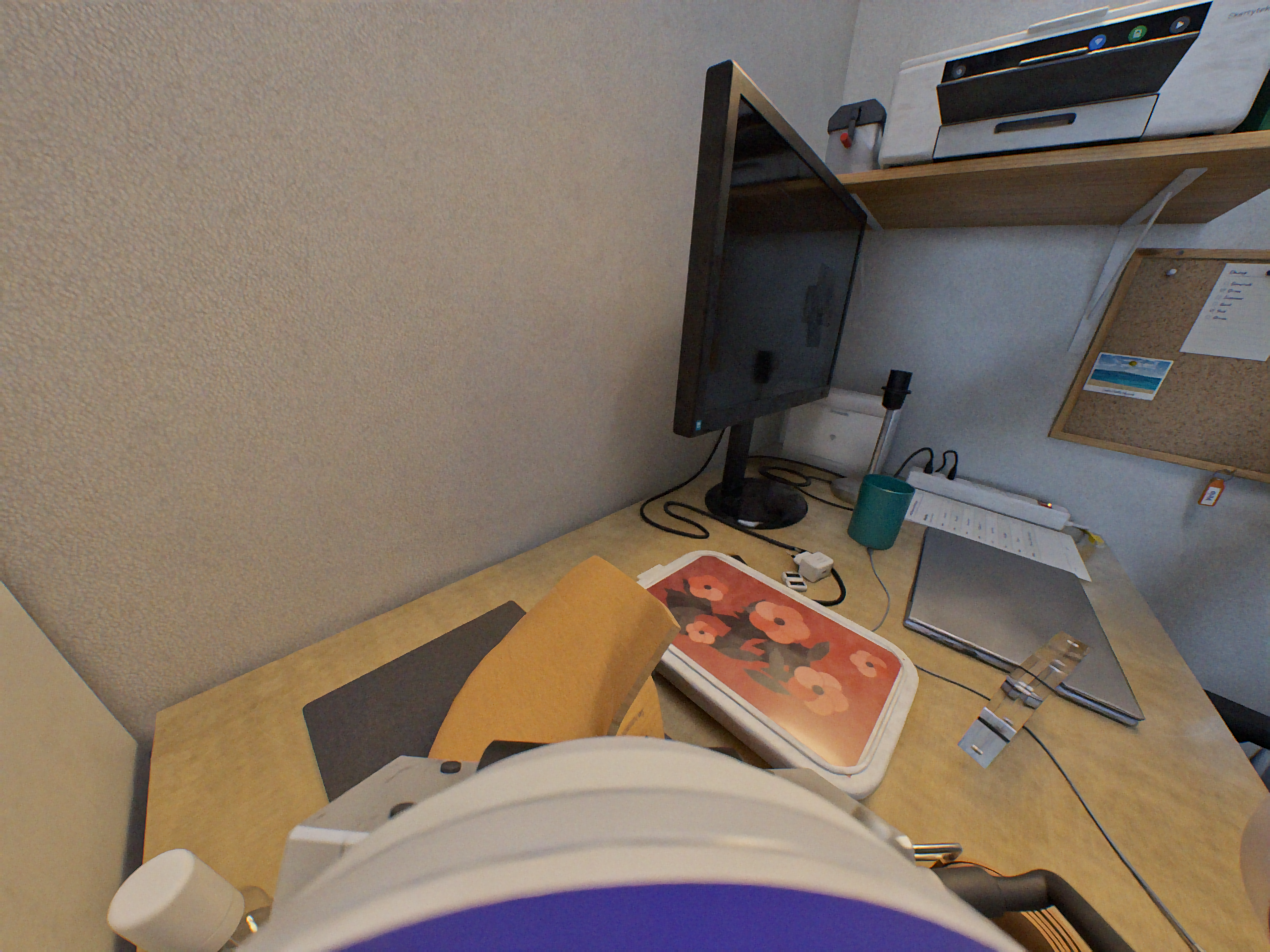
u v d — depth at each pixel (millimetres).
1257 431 547
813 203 507
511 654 240
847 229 633
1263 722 409
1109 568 574
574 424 548
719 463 927
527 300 430
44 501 212
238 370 267
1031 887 78
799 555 530
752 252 432
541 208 403
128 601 256
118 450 231
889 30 724
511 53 325
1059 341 699
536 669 224
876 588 501
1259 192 419
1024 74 380
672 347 654
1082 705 335
